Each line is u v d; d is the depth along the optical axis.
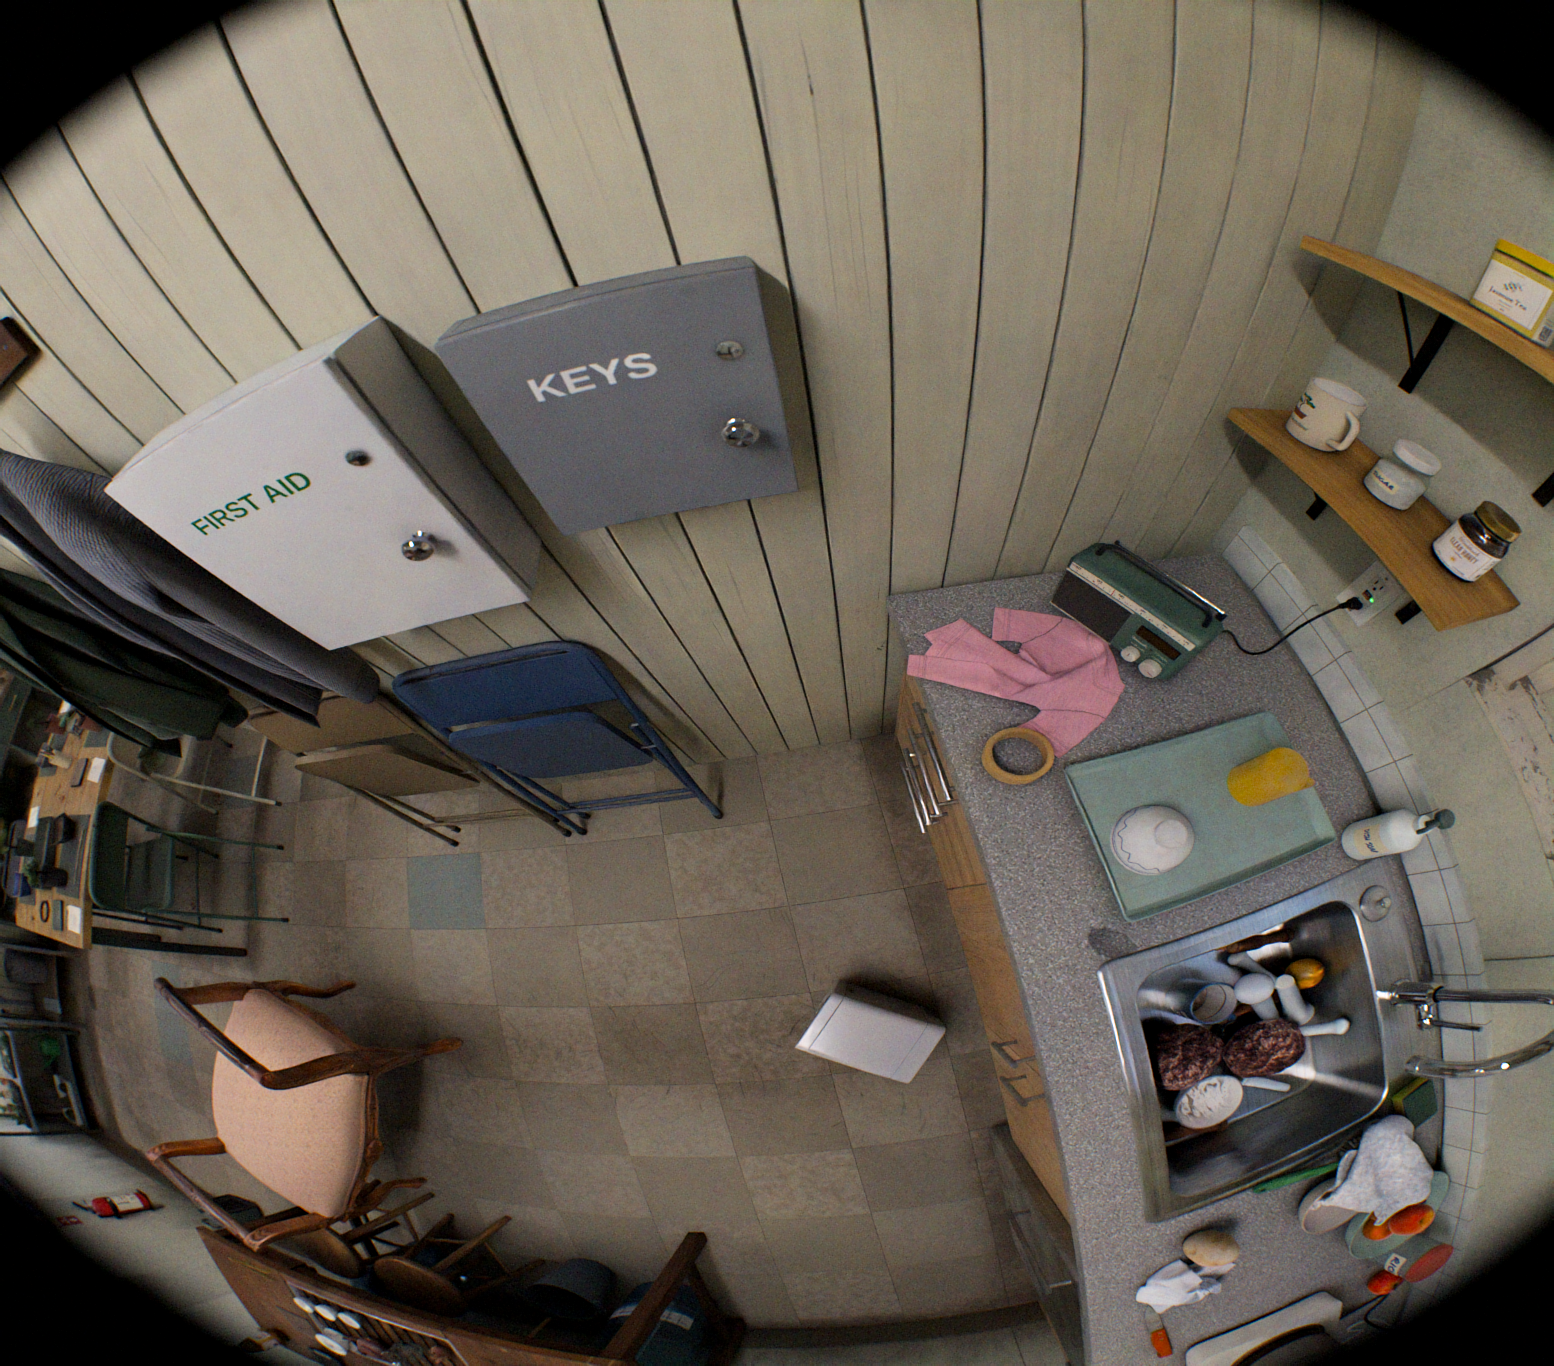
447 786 1.308
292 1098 0.701
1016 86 0.189
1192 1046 0.528
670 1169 1.012
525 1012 1.316
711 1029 1.274
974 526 0.808
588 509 0.565
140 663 0.600
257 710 0.927
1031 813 0.687
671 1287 0.560
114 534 0.344
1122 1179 0.379
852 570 0.881
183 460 0.301
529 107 0.181
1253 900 0.573
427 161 0.204
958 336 0.483
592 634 0.937
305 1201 0.520
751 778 1.678
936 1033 1.002
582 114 0.200
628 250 0.345
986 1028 1.073
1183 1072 0.497
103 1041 1.032
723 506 0.700
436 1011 1.314
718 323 0.377
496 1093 1.157
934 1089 1.119
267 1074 0.605
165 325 0.237
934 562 0.890
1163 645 0.694
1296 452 0.479
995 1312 0.551
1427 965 0.457
